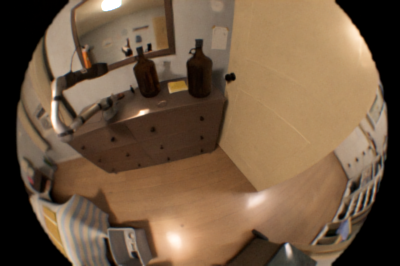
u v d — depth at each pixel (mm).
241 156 1027
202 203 933
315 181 927
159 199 938
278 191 950
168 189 1018
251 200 926
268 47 376
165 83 841
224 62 922
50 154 718
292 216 720
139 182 1040
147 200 917
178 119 701
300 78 323
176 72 878
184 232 733
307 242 422
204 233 731
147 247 560
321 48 170
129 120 559
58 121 178
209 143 1057
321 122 301
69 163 1013
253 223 762
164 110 598
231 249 606
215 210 883
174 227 760
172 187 1035
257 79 537
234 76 673
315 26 130
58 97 167
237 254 561
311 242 392
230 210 876
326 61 180
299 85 340
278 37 303
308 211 695
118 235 542
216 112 759
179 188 1032
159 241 646
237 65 609
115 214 745
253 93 612
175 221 802
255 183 967
